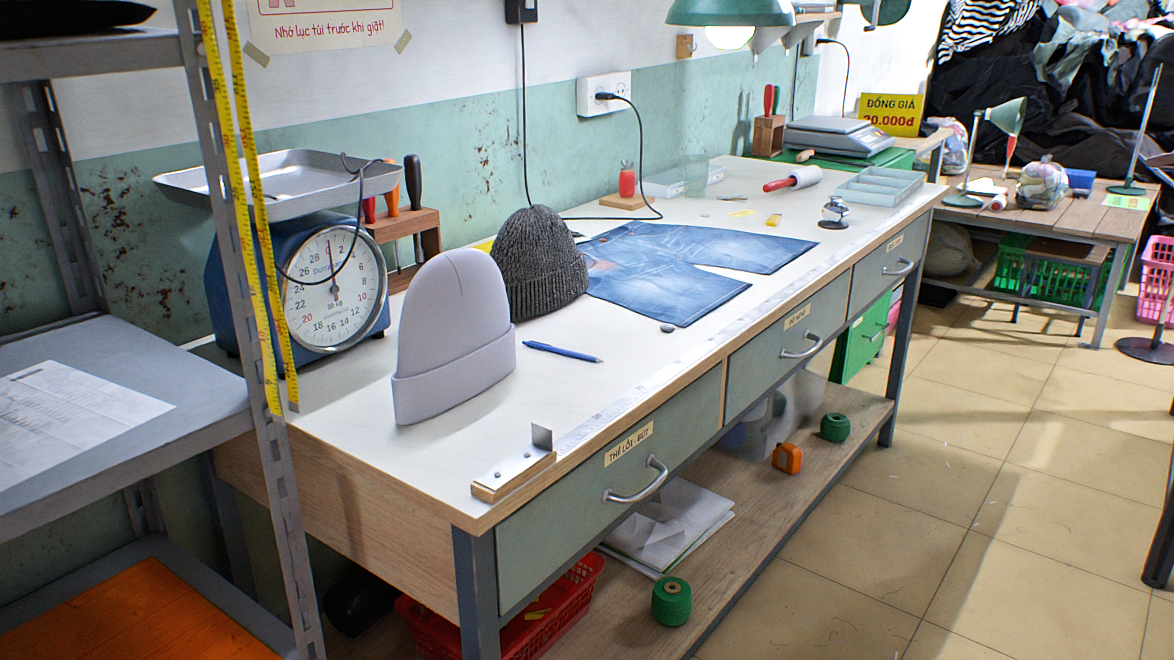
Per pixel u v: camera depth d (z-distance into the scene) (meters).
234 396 0.905
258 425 0.896
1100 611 1.843
